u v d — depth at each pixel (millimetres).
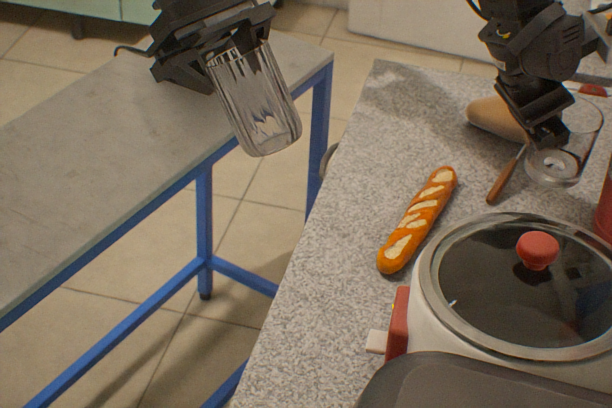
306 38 3672
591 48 1410
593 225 1550
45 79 3404
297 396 1294
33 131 1864
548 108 1417
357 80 3485
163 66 1094
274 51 2102
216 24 1086
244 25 1114
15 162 1795
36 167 1787
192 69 1090
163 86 1990
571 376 1111
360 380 1318
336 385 1310
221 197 2994
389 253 1463
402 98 1799
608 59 1386
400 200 1591
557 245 1160
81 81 1990
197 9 1085
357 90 3440
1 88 3354
